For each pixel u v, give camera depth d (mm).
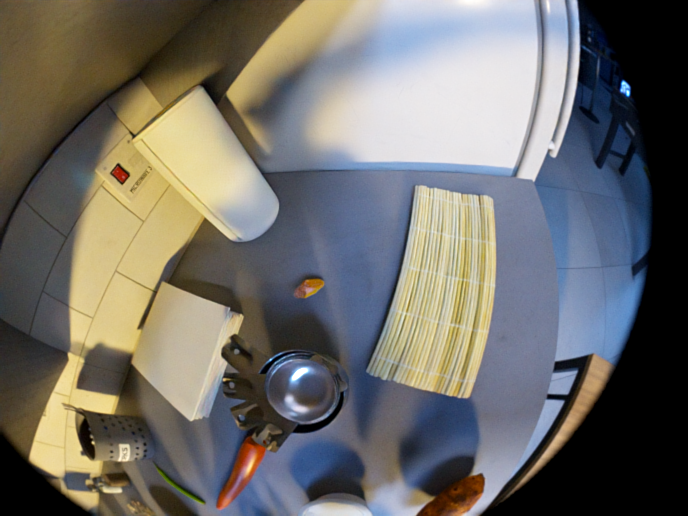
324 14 175
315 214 314
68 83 79
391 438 99
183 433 153
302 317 225
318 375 153
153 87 281
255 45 186
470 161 249
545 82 85
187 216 396
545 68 72
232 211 280
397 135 282
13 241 112
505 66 115
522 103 131
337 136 331
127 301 280
